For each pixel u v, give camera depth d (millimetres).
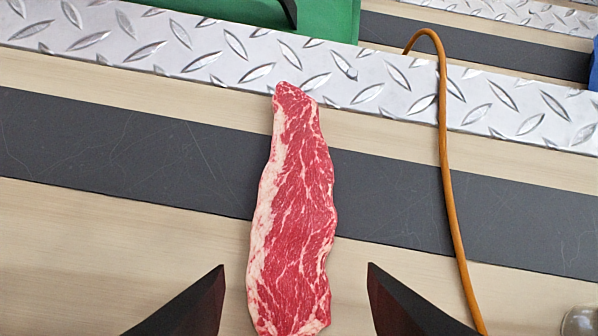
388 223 184
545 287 181
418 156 199
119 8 213
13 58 199
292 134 185
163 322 84
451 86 214
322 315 158
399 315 92
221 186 183
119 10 213
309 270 164
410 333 86
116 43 205
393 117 205
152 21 212
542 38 458
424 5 458
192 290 101
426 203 189
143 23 211
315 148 183
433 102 210
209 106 199
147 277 167
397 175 193
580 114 215
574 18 472
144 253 170
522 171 202
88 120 189
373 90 209
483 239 185
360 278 175
